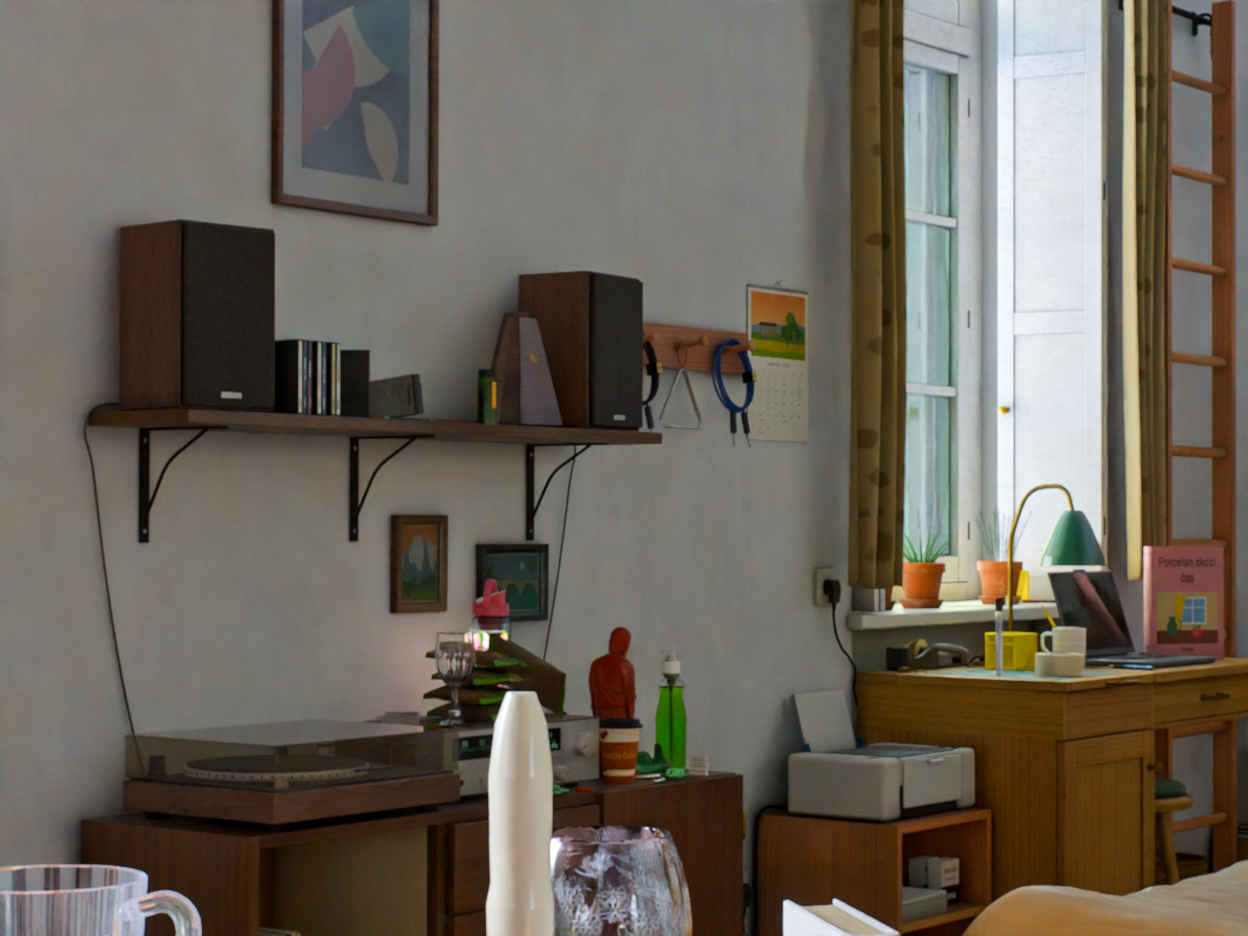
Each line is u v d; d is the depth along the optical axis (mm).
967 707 5763
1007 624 6898
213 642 4328
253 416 4082
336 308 4575
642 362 4958
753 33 5638
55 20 4070
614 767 4626
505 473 4945
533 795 1236
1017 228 6968
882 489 5798
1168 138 6994
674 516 5385
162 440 4241
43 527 4040
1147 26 6851
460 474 4840
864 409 5747
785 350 5720
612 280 4866
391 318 4690
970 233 7069
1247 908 3925
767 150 5677
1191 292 7420
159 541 4234
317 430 4286
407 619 4717
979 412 7099
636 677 5274
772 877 5559
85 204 4115
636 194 5290
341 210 4562
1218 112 7353
